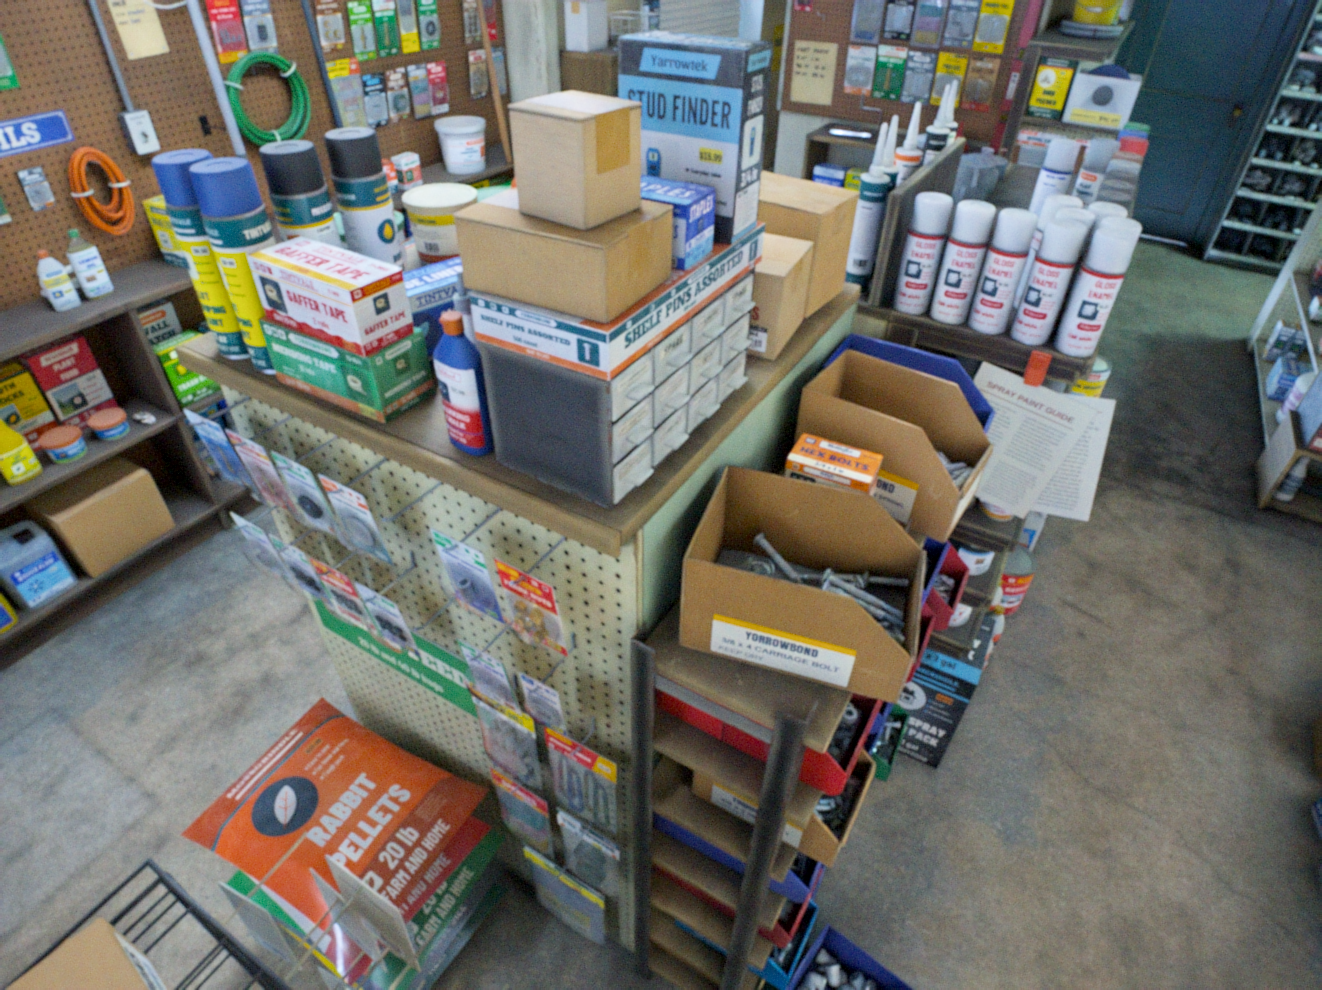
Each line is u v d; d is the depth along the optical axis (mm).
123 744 2005
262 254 909
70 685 2149
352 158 1008
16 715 2061
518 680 1181
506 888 1694
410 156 2944
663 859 1226
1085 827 1885
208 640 2299
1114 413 3476
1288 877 1780
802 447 1026
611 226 677
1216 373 3820
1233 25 4560
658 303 741
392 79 2928
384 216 1074
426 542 1091
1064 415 1307
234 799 1386
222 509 2651
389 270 874
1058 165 1637
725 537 1048
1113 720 2142
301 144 969
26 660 2214
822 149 4100
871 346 1322
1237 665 2306
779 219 1145
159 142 2294
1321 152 4648
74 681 2161
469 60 3249
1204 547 2745
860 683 864
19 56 1909
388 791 1383
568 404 761
